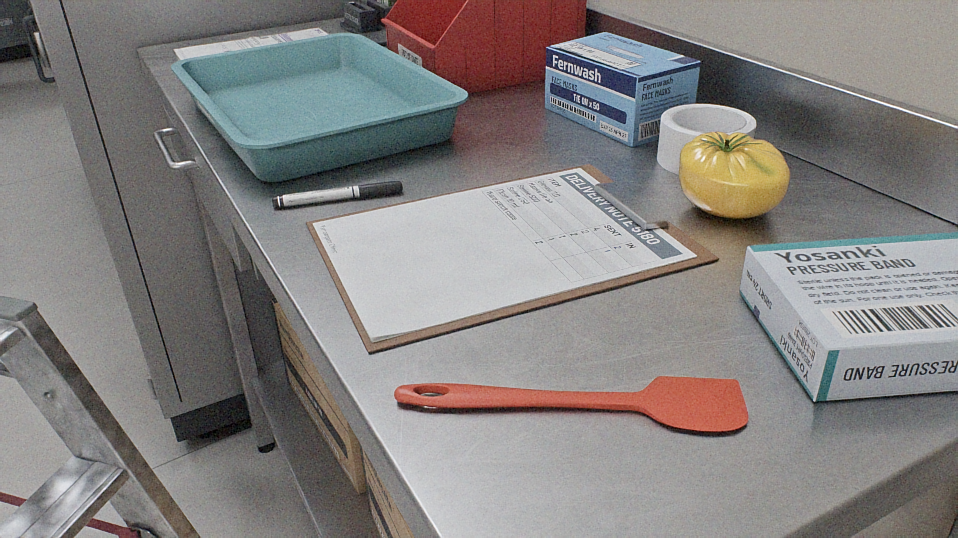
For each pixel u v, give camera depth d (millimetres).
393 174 847
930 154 716
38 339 968
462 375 547
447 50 1029
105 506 1674
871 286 548
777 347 560
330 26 1426
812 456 471
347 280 652
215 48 1249
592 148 895
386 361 563
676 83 887
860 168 786
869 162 775
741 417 497
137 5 1325
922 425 491
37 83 4336
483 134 942
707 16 944
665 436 489
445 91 932
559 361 557
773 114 867
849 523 452
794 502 441
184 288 1603
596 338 580
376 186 795
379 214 756
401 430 500
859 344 491
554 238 704
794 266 574
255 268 985
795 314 528
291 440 1516
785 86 842
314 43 1138
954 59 695
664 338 577
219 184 844
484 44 1050
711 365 549
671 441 485
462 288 636
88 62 1328
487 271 658
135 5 1324
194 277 1603
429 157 885
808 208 751
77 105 1350
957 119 707
